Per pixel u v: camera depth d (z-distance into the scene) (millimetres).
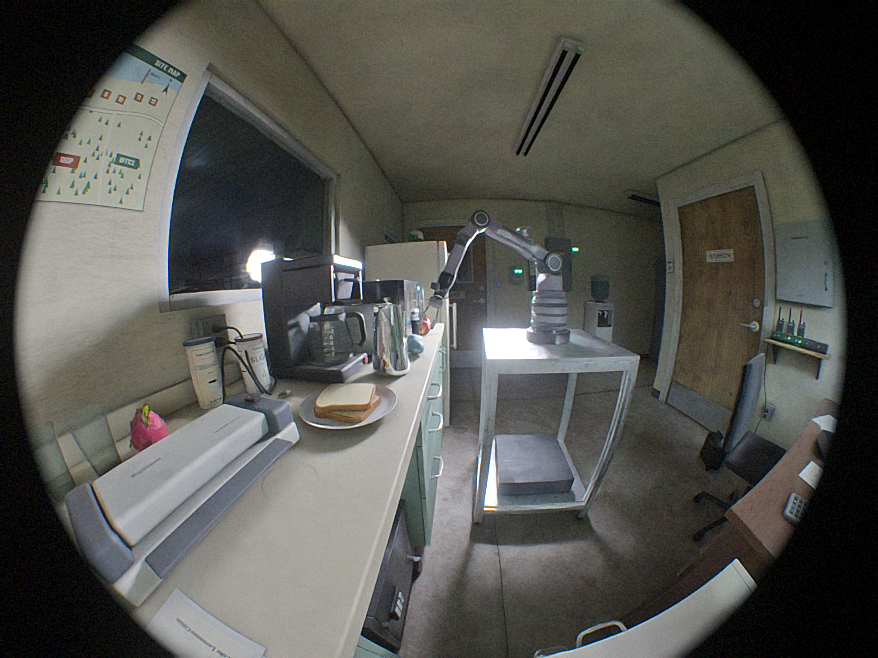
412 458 628
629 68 420
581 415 1782
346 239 1375
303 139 777
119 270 196
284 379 591
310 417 378
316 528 168
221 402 399
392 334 598
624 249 2710
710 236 956
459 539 819
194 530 90
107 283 170
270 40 311
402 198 2812
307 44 453
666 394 1591
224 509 128
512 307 3076
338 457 292
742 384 400
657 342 2744
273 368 574
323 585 107
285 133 676
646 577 336
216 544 107
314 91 723
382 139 1459
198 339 377
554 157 1611
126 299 222
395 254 1597
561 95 832
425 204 2937
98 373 148
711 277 1029
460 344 3241
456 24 446
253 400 284
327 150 999
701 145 645
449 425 1881
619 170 1525
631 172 1483
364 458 294
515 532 816
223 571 83
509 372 739
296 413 409
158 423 187
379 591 305
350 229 1423
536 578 547
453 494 1125
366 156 1568
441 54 648
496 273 3017
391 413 427
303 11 257
